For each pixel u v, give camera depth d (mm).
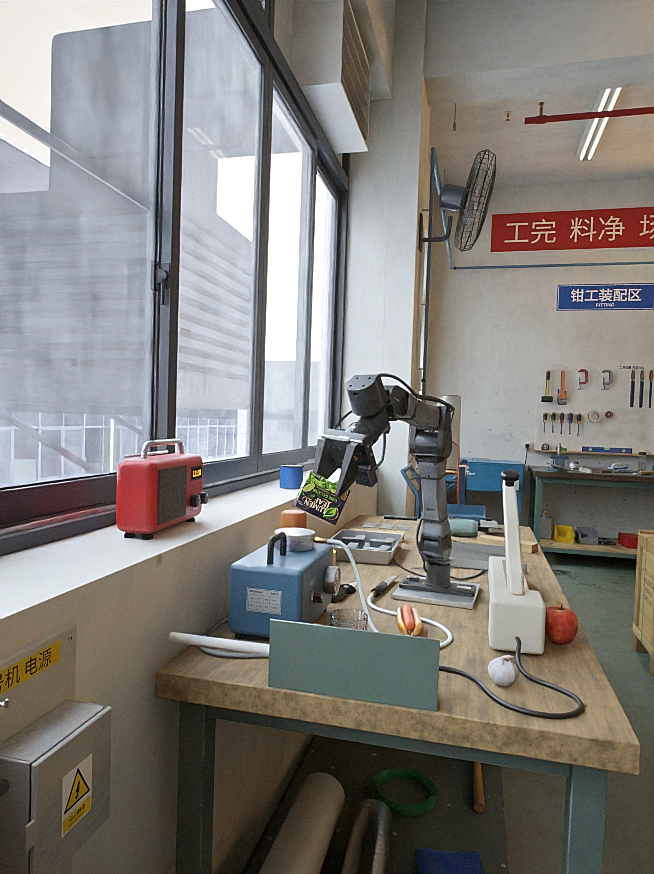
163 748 1091
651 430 5784
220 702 982
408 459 3357
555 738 855
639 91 4277
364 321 3369
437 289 6261
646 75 3235
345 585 1492
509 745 871
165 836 1112
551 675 1047
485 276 6139
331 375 3336
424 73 3328
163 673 1006
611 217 5818
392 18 3205
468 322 6193
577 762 849
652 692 2858
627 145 5098
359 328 3377
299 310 2738
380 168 3323
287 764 1868
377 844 1375
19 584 837
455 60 3286
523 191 6026
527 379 6067
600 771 889
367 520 2597
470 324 6189
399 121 3290
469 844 1522
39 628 762
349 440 1102
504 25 3219
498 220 6075
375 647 921
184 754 1056
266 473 2275
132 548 1081
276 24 2237
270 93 2125
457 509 3133
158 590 1049
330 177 3146
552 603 1472
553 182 5924
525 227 6013
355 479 1127
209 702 987
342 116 2650
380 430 1172
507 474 1554
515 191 6045
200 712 1046
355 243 3369
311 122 2594
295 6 2419
